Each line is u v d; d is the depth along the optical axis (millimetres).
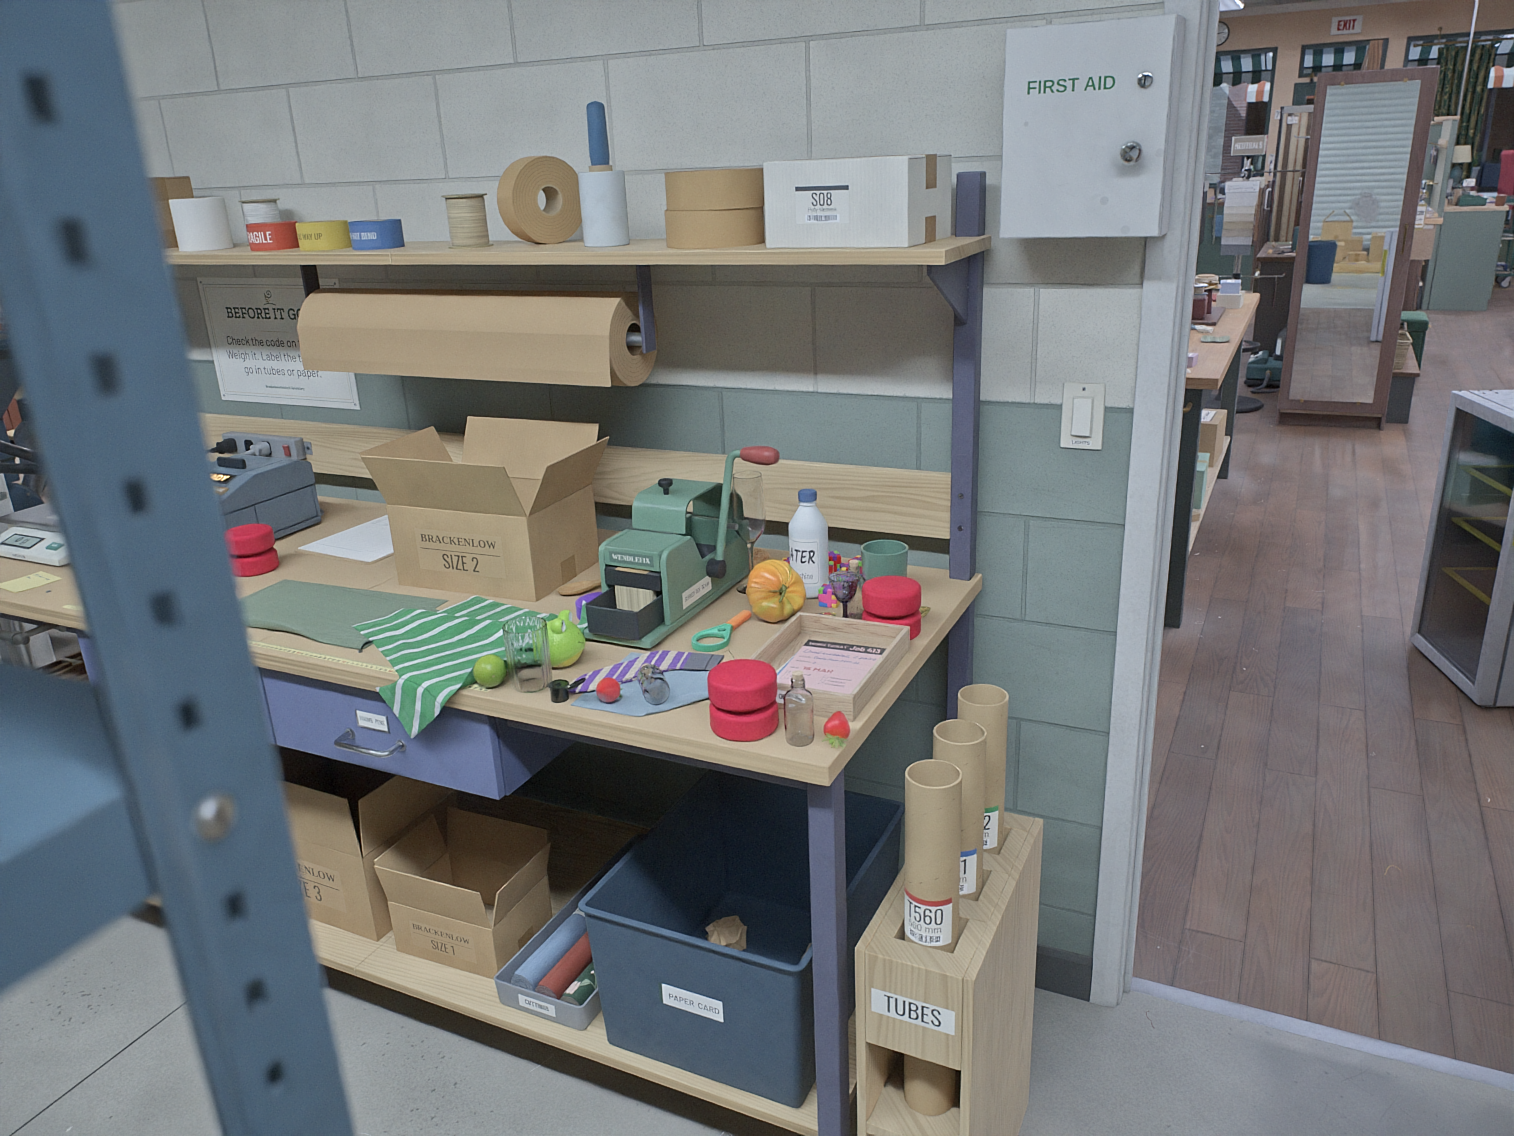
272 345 2708
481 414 2502
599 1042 2016
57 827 236
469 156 2294
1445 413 6754
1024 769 2202
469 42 2208
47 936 236
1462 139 13036
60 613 2114
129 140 230
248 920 281
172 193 2522
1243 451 6161
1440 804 2905
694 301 2180
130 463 238
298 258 2204
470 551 2065
